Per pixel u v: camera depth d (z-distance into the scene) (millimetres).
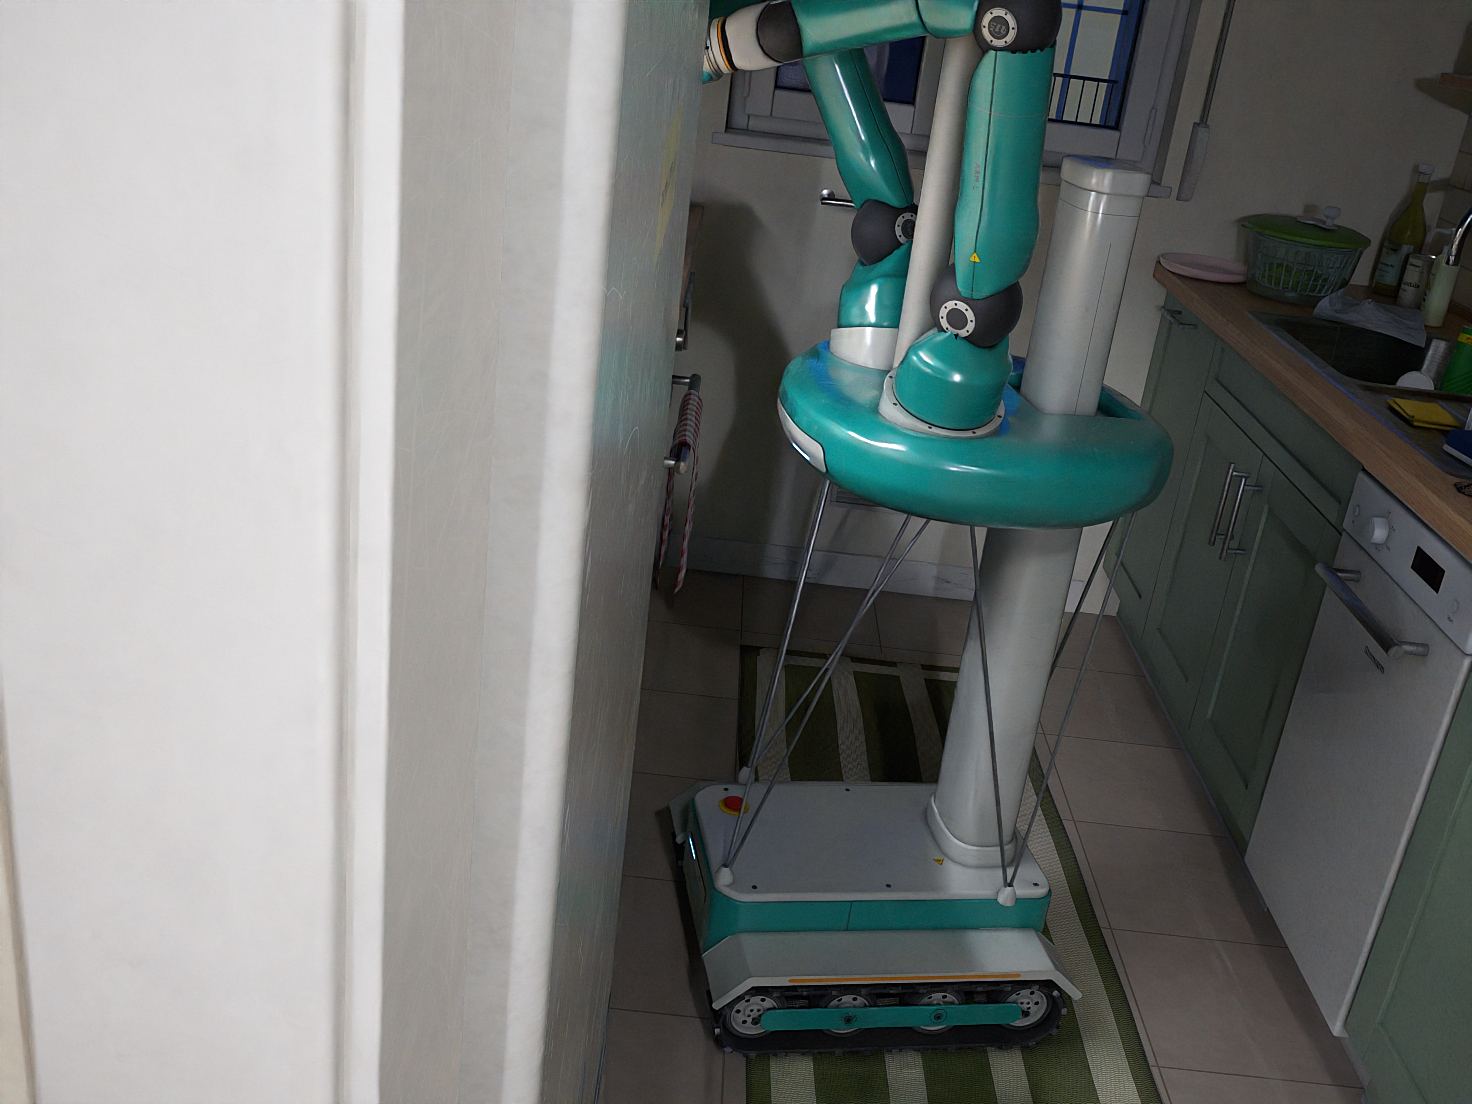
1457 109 3214
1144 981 2372
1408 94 3204
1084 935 2460
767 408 3521
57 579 236
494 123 296
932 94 3279
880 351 2017
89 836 255
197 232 213
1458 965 1850
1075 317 1906
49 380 223
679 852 2434
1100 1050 2201
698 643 3306
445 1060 384
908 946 2128
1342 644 2251
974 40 1773
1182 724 3132
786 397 1960
